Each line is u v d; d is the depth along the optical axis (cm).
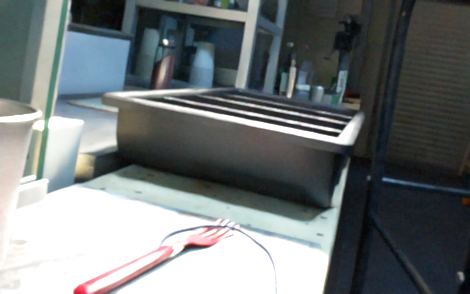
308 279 36.1
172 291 30.9
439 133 551.2
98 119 80.6
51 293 27.8
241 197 55.1
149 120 56.9
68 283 29.4
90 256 33.8
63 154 51.2
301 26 409.8
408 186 102.0
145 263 32.4
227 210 49.7
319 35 406.1
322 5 404.6
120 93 59.6
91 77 104.8
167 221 43.3
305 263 39.0
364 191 399.1
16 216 38.3
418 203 388.5
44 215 39.7
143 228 40.8
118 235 38.4
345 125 74.3
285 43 412.8
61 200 44.1
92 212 42.5
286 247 41.7
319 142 49.3
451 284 232.2
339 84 130.5
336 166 56.3
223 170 55.3
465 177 544.2
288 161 52.4
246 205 52.4
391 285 221.8
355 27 257.7
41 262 31.4
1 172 27.0
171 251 35.1
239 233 43.2
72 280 29.9
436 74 553.8
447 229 327.3
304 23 409.3
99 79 108.1
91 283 28.5
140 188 52.5
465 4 548.5
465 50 546.8
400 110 562.0
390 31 566.0
